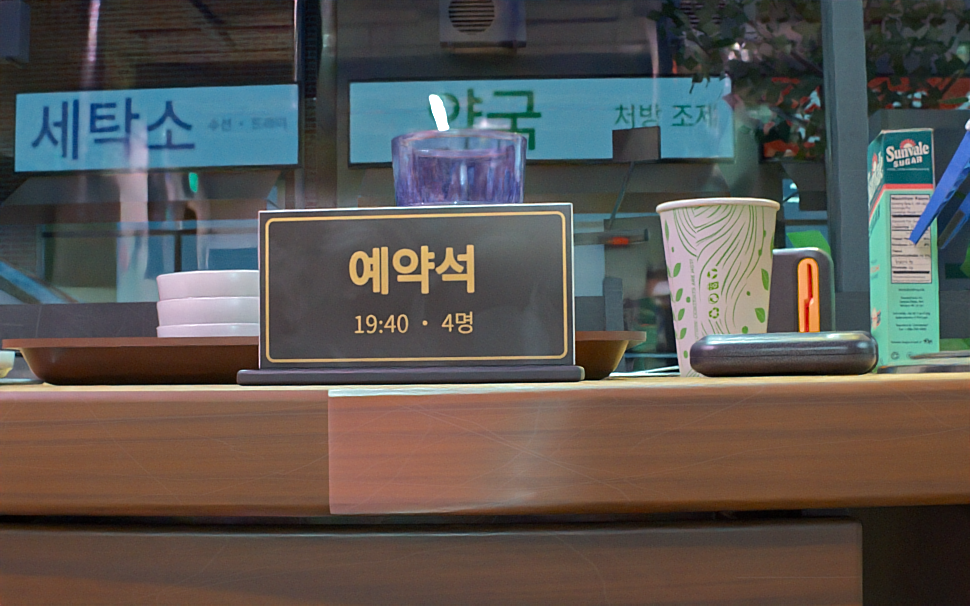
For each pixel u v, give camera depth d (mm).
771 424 443
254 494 445
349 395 447
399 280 546
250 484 445
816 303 1026
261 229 552
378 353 546
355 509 445
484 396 445
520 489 443
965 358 772
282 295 550
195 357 666
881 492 441
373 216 548
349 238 549
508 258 543
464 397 445
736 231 901
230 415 446
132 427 447
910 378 446
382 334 546
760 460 442
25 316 1802
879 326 1052
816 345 644
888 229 1033
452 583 452
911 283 1028
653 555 451
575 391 445
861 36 2180
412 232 547
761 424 443
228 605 453
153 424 447
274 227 552
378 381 522
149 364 668
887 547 757
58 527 457
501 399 445
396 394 446
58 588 454
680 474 443
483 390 446
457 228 545
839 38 2180
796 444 442
